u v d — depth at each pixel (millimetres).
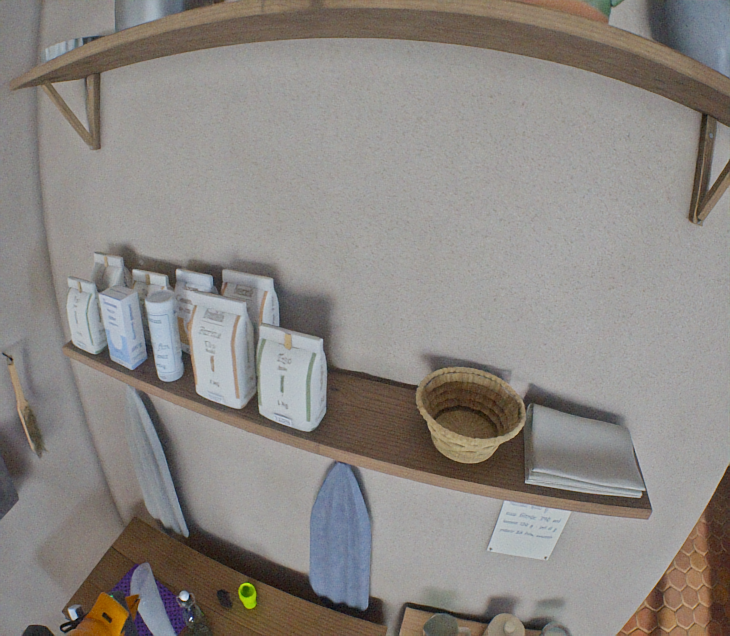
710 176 492
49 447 1114
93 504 1340
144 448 1111
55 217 987
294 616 1033
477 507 900
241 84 705
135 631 641
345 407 754
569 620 976
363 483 967
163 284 828
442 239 709
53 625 1038
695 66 303
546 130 590
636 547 818
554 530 857
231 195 796
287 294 840
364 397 783
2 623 776
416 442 685
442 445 647
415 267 742
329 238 770
